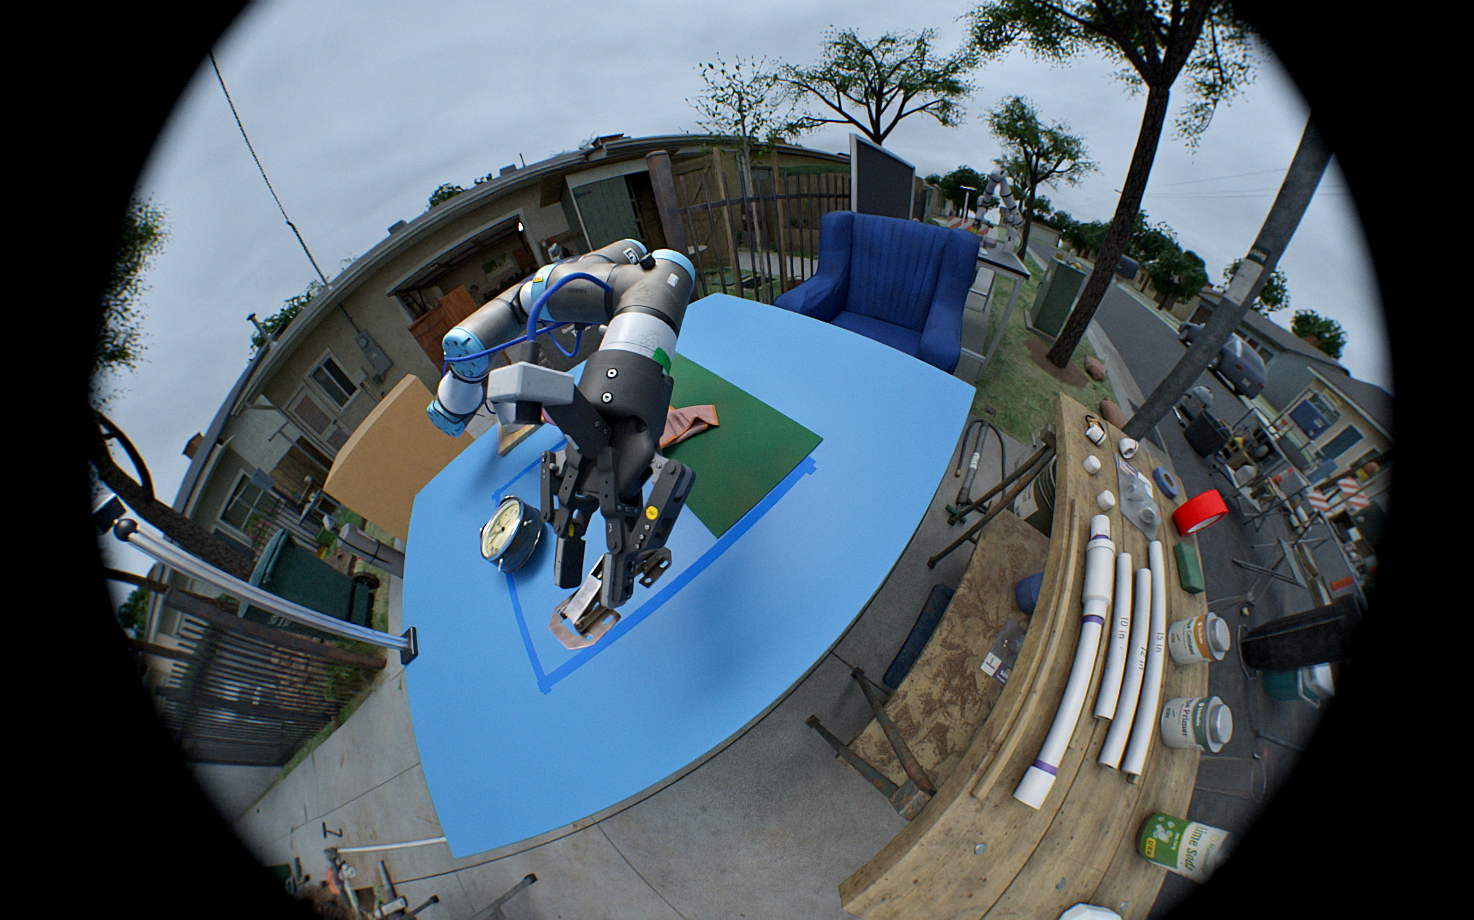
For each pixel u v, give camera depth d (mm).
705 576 283
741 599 260
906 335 1130
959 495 961
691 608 257
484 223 2570
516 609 250
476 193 1961
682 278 222
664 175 757
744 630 235
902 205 1927
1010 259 1048
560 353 1199
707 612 253
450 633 204
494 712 140
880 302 1226
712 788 385
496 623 231
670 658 218
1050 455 382
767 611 247
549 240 3525
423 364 2828
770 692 186
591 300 202
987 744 91
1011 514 642
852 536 290
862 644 699
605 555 141
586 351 1310
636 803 324
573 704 172
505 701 155
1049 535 605
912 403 418
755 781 400
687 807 326
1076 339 1215
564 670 200
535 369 100
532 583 280
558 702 170
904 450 358
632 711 174
